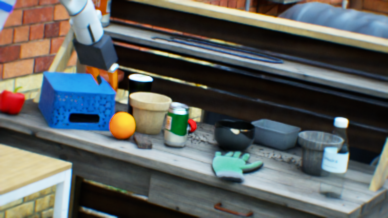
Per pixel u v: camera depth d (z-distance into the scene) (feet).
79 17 10.020
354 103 11.459
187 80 12.361
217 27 12.089
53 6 16.648
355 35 11.337
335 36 11.261
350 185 10.524
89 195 13.220
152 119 11.357
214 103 12.240
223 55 11.593
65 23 16.976
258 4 22.831
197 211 10.549
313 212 9.865
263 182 10.279
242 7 22.301
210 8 11.943
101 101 11.298
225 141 11.042
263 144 11.512
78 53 10.449
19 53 16.151
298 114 11.777
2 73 15.894
